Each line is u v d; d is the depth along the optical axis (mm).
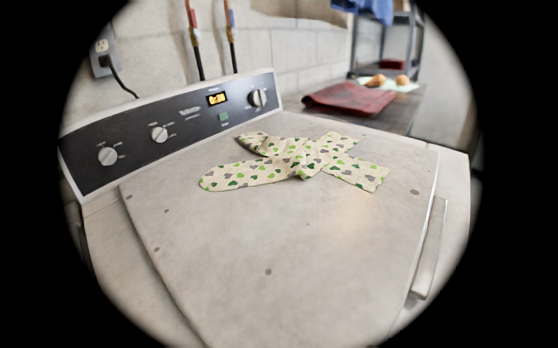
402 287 165
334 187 303
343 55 1345
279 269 198
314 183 315
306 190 302
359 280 179
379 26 1739
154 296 196
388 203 263
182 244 232
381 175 314
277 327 151
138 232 254
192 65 595
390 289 166
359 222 241
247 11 667
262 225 251
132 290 200
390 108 722
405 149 382
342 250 210
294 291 177
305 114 726
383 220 239
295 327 150
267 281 188
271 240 230
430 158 346
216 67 661
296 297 172
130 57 457
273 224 251
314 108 777
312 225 244
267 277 192
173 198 310
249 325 153
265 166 366
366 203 267
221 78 544
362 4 684
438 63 1642
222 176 349
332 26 1121
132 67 470
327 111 733
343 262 198
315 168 346
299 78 1039
